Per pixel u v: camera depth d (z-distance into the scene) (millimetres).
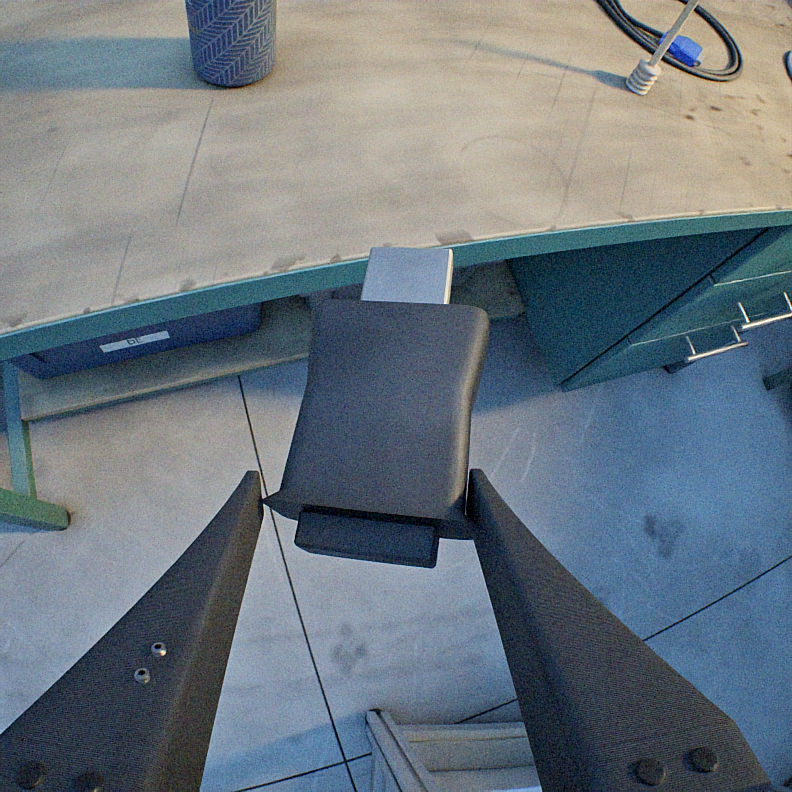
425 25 376
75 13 327
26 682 818
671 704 75
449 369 162
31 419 828
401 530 148
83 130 293
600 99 384
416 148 330
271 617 947
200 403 1050
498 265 1071
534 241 335
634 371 1021
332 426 158
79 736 67
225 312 795
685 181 371
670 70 422
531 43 393
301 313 962
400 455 152
